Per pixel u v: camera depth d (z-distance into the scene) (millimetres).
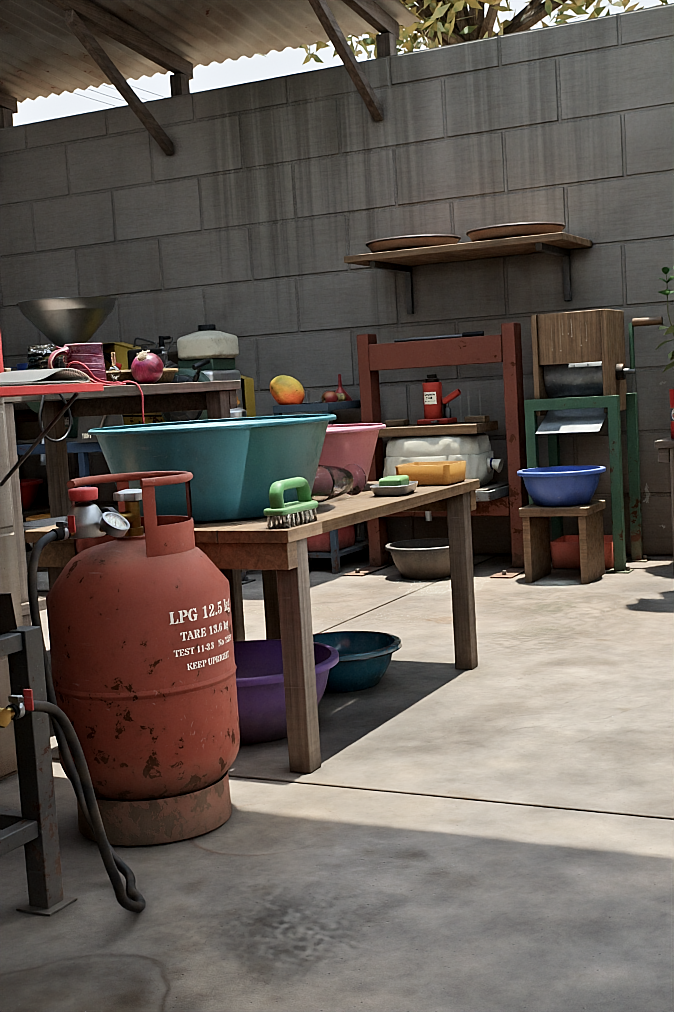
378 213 5122
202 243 5501
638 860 1834
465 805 2115
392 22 5135
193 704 1997
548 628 3546
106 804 2017
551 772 2263
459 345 4654
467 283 4988
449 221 4992
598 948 1562
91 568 1997
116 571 1979
